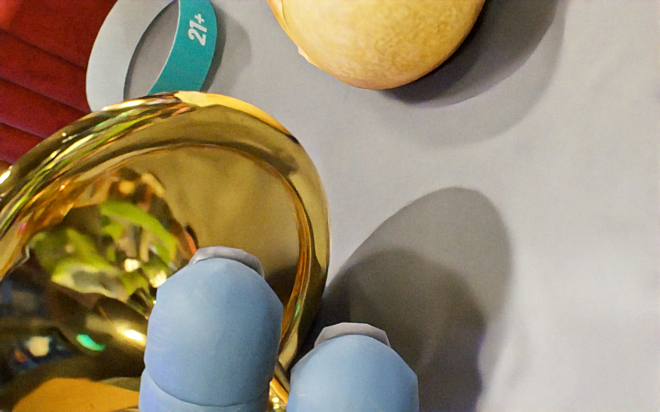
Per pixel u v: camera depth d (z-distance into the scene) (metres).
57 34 1.436
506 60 0.268
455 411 0.245
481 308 0.248
